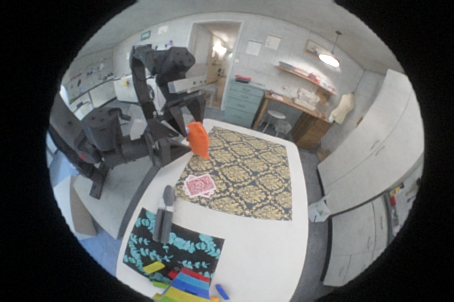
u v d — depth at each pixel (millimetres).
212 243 202
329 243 566
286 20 597
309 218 886
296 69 1220
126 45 847
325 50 822
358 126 778
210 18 757
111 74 1376
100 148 86
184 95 222
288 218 289
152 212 220
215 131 549
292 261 159
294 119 2057
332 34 402
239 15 692
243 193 341
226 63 5638
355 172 717
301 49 1001
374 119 517
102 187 180
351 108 1134
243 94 1505
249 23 821
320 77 1262
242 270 141
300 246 204
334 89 1229
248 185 367
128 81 1366
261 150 515
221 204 299
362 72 717
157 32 848
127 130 407
